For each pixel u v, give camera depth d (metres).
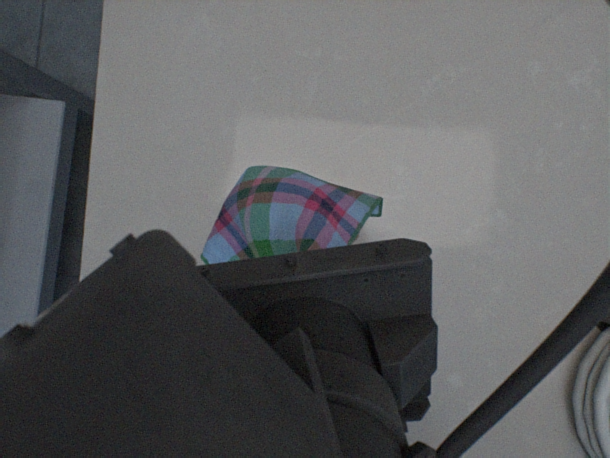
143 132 0.357
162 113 0.355
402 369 0.119
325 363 0.100
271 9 0.340
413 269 0.131
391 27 0.326
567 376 0.308
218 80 0.347
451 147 0.320
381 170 0.328
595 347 0.292
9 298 0.932
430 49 0.322
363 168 0.330
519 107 0.312
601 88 0.304
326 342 0.113
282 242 0.242
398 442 0.098
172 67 0.353
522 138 0.312
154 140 0.356
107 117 0.362
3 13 1.196
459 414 0.320
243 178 0.306
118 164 0.361
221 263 0.144
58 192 0.943
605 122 0.304
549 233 0.310
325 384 0.092
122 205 0.360
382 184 0.328
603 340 0.290
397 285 0.134
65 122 0.931
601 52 0.304
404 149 0.325
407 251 0.126
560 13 0.308
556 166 0.309
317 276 0.123
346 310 0.137
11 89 1.193
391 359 0.119
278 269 0.130
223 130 0.347
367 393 0.095
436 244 0.322
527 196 0.312
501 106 0.314
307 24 0.336
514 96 0.313
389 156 0.327
